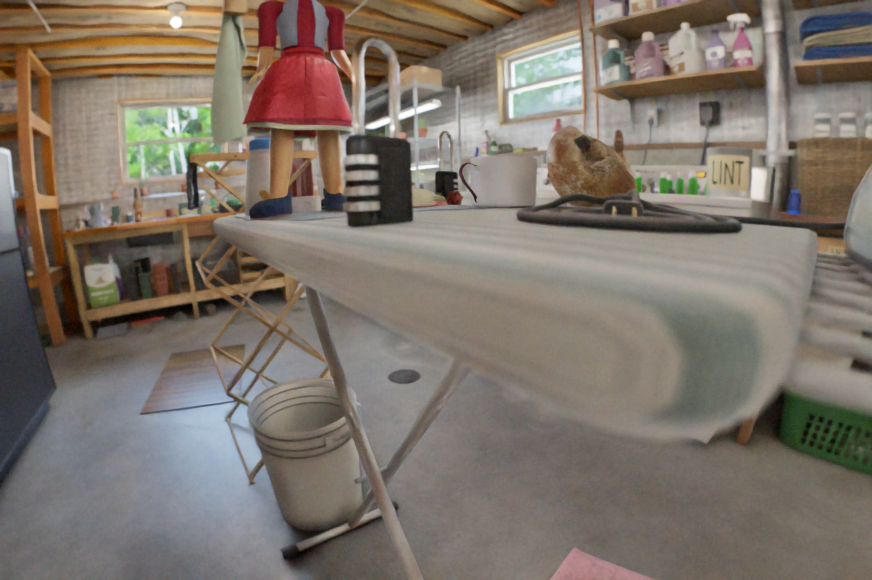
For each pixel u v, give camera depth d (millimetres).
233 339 2492
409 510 1057
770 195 1255
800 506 824
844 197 823
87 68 2428
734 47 1282
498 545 911
